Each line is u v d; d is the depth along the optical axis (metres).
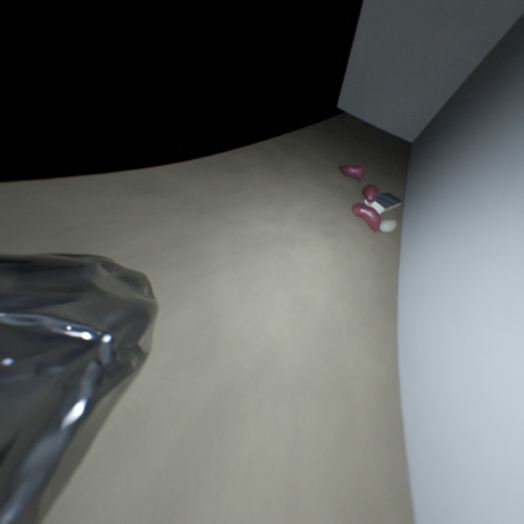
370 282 0.405
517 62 0.687
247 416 0.229
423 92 1.322
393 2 1.183
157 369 0.236
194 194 0.428
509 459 0.192
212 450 0.215
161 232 0.343
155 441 0.213
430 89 1.300
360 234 0.515
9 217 0.315
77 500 0.199
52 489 0.170
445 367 0.249
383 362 0.305
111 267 0.246
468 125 0.664
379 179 0.839
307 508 0.216
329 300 0.345
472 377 0.224
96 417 0.179
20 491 0.149
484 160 0.439
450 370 0.243
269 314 0.297
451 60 1.201
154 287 0.284
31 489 0.150
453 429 0.224
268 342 0.272
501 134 0.458
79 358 0.158
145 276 0.262
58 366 0.151
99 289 0.192
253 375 0.248
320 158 0.801
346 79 1.481
